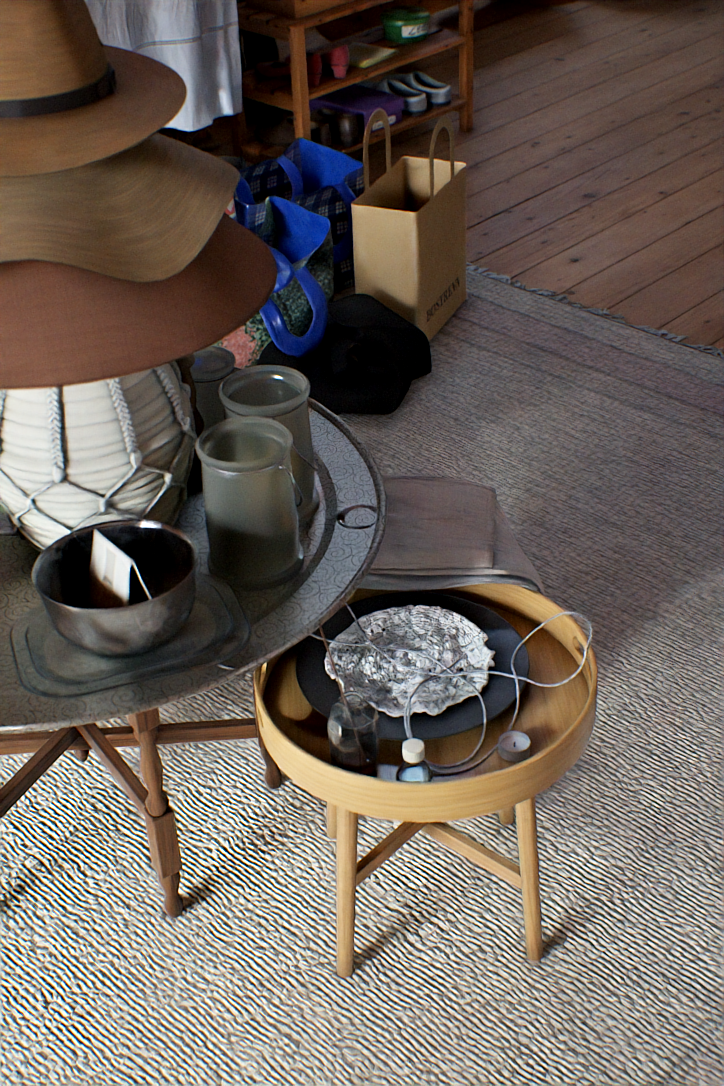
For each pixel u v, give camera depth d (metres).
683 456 3.061
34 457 1.795
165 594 1.665
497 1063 1.901
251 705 2.486
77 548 1.794
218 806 2.297
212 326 1.663
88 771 2.373
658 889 2.124
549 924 2.081
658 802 2.263
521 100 4.895
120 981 2.032
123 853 2.225
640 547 2.806
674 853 2.178
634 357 3.415
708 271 3.782
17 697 1.704
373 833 2.236
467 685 1.916
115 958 2.064
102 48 1.646
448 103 4.572
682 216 4.070
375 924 2.094
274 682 1.969
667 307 3.628
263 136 4.372
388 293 3.421
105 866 2.205
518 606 2.054
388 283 3.407
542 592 2.025
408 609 2.038
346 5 4.157
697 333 3.512
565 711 1.898
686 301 3.650
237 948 2.070
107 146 1.562
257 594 1.854
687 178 4.290
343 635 1.989
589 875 2.151
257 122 4.810
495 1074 1.888
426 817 1.757
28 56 1.561
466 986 2.000
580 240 3.971
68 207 1.595
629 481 2.993
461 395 3.306
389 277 3.397
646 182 4.279
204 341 1.650
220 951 2.067
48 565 1.759
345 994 1.998
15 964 2.063
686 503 2.920
